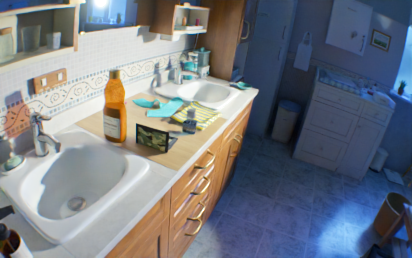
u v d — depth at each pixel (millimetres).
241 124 1602
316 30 2496
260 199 1967
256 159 2496
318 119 2307
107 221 547
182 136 968
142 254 740
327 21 2395
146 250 763
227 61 1712
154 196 659
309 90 2818
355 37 2183
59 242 438
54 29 674
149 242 768
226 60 1712
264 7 2274
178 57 1615
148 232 737
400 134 2464
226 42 1658
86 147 789
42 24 625
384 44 2176
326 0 2292
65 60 794
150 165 778
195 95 1574
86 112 979
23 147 697
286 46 2463
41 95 739
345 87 2074
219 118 1165
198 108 1210
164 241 910
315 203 1985
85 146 788
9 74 576
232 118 1219
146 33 1207
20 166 588
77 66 864
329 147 2362
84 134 836
